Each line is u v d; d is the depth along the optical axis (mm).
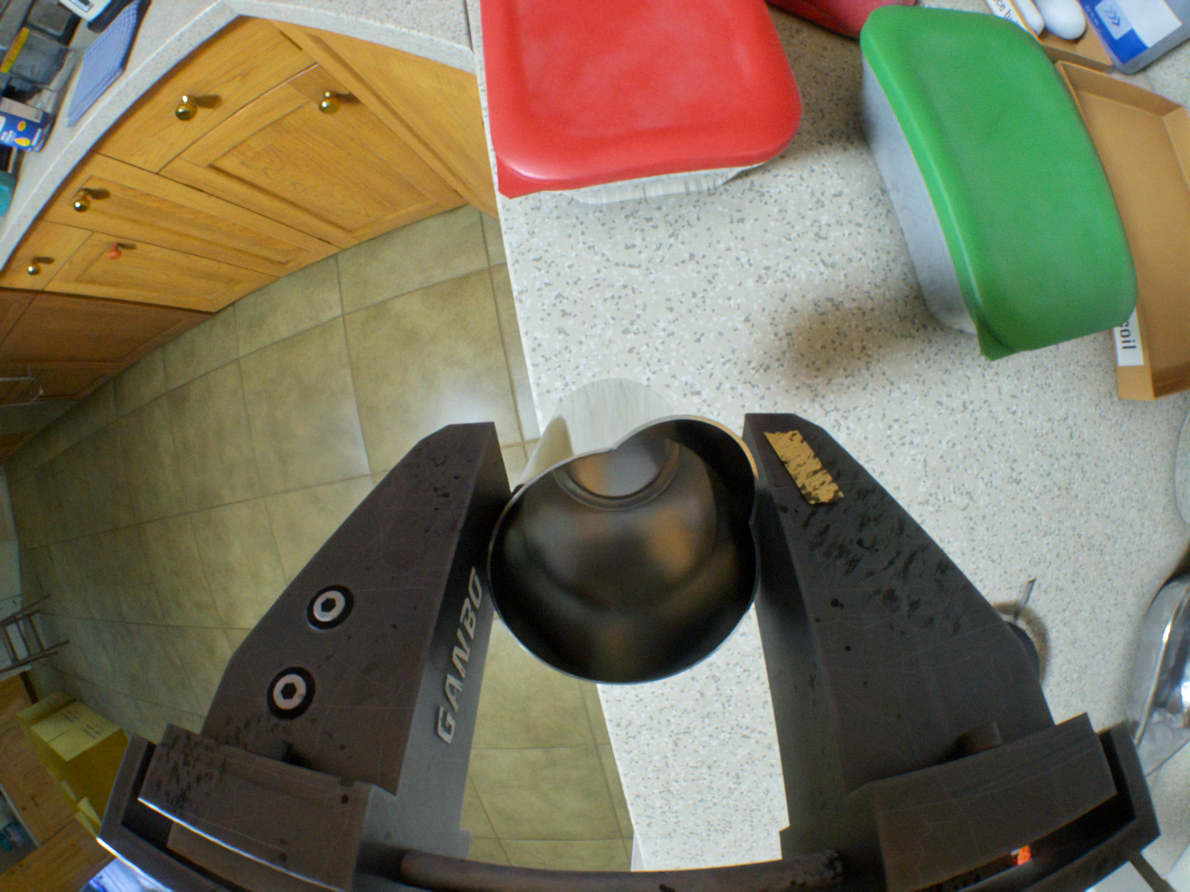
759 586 86
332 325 1234
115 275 708
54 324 718
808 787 52
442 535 76
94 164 388
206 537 1382
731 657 262
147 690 1581
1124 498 218
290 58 422
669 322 247
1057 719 239
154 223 632
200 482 1359
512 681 1284
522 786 1330
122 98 297
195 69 353
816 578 64
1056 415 222
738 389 247
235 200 692
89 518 1507
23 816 1245
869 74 214
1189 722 182
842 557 67
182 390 1334
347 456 1268
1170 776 201
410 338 1210
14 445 1365
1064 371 218
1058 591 232
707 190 237
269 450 1303
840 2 197
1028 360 222
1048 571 232
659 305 247
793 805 57
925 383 233
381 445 1251
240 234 823
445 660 65
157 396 1356
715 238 239
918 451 238
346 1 243
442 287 1186
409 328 1208
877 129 219
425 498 82
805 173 229
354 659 58
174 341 1321
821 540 70
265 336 1266
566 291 251
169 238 698
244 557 1363
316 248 1035
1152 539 215
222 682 54
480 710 1309
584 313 251
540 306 254
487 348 1190
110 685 1658
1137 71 162
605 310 250
